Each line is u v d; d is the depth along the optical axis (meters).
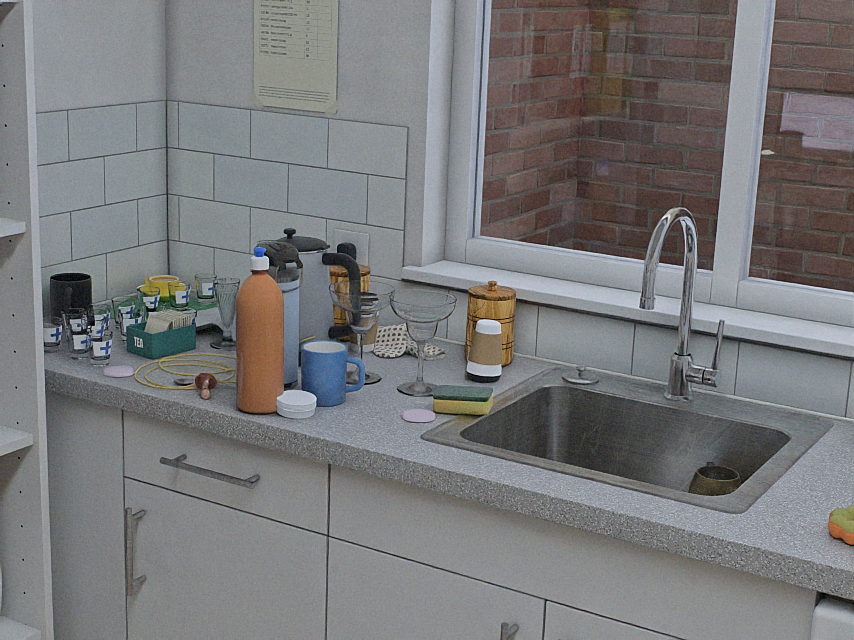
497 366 2.516
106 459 2.520
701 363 2.511
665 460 2.443
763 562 1.851
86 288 2.760
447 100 2.765
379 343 2.703
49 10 2.710
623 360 2.590
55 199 2.800
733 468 2.380
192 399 2.361
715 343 2.407
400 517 2.200
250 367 2.273
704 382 2.420
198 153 3.018
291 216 2.922
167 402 2.357
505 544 2.107
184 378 2.453
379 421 2.289
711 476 2.340
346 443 2.180
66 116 2.788
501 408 2.381
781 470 2.128
